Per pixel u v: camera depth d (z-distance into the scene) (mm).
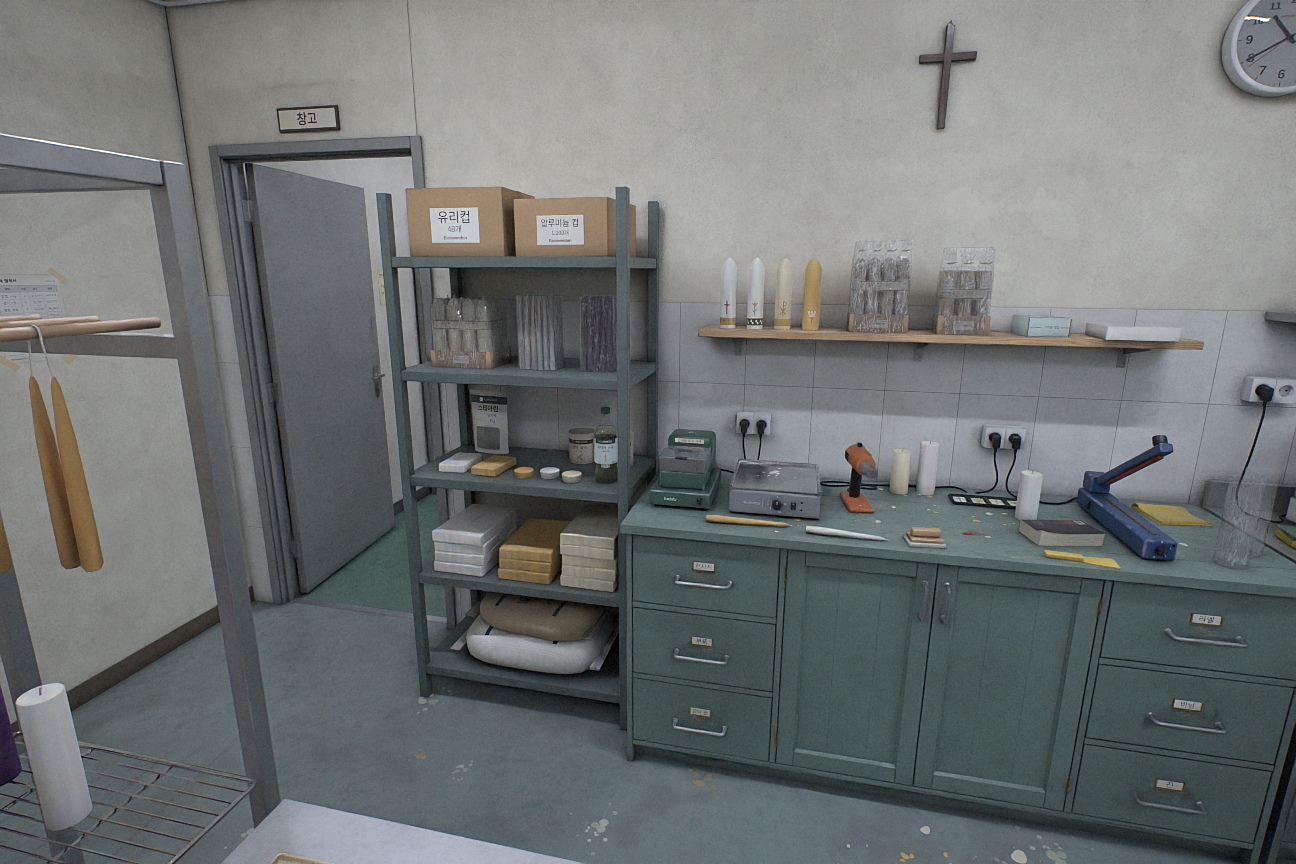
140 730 2311
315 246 3249
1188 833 1798
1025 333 2018
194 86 2670
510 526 2567
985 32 2009
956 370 2241
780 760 2041
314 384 3275
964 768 1916
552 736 2288
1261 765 1714
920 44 2055
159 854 1823
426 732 2306
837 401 2357
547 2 2283
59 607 2356
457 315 2243
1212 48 1892
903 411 2312
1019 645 1798
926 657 1858
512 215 2151
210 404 863
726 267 2215
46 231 2251
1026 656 1800
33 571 2268
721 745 2078
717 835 1890
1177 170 1976
